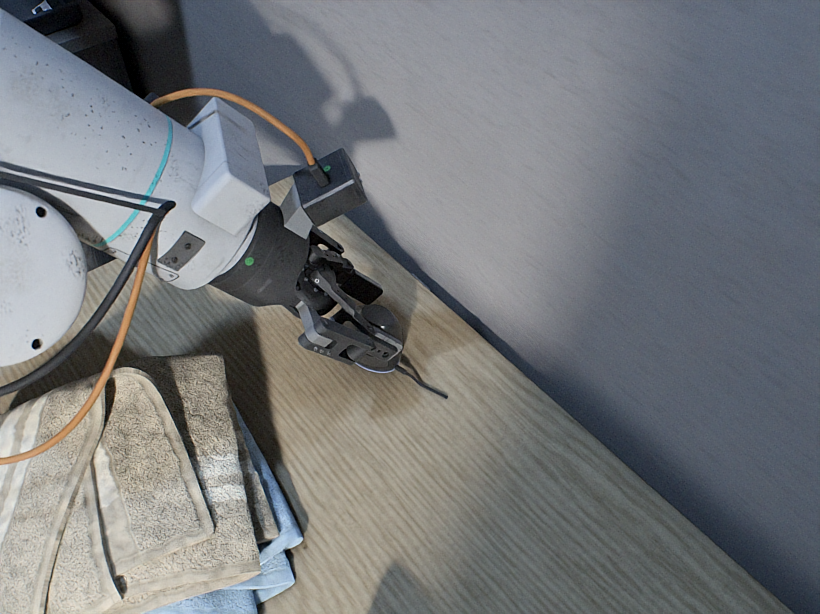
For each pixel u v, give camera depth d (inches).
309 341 21.83
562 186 21.52
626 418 24.51
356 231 31.44
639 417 23.93
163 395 22.81
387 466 24.22
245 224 19.35
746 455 20.86
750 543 22.57
